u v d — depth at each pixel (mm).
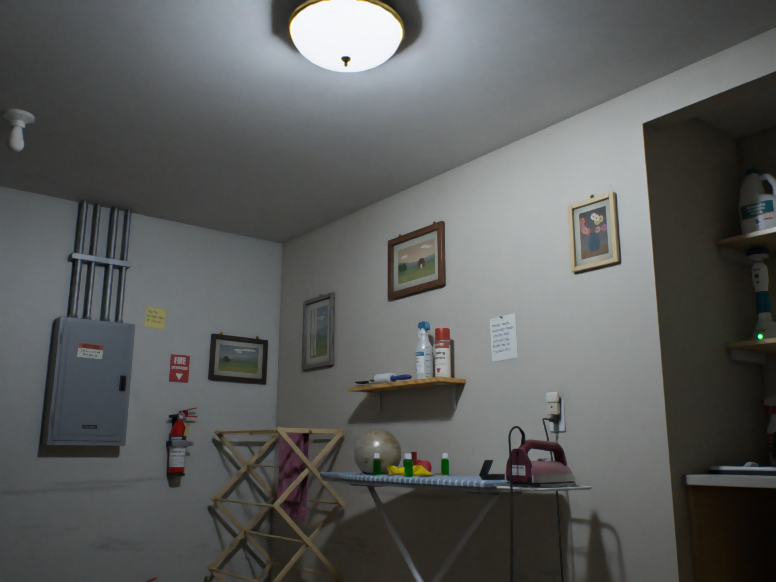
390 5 2105
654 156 2548
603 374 2518
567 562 2527
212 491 3957
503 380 2884
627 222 2527
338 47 2113
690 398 2420
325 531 3711
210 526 3916
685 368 2433
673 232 2539
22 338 3501
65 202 3738
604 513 2438
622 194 2560
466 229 3183
